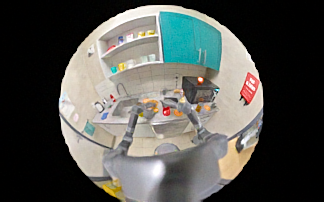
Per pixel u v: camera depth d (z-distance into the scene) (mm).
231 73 278
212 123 788
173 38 269
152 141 1221
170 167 80
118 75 703
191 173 58
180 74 821
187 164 79
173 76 845
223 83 469
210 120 849
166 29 191
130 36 253
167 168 79
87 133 387
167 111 582
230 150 514
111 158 100
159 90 1019
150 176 63
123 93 967
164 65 710
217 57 324
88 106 555
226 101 474
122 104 1008
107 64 431
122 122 610
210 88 535
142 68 709
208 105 692
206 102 711
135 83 868
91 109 635
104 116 679
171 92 980
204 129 389
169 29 190
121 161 83
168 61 441
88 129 438
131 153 981
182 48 342
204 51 318
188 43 293
